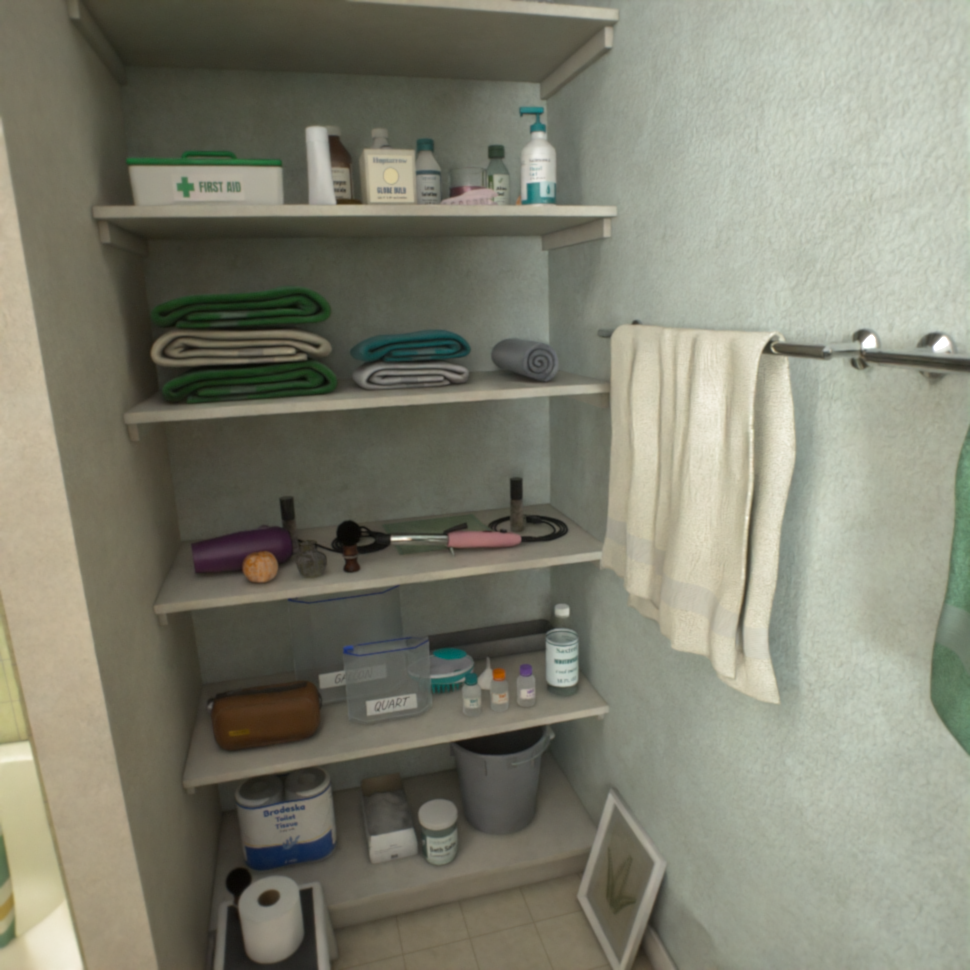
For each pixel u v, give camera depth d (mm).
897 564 800
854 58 787
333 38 1342
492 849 1739
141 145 1489
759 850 1115
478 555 1546
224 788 1884
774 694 970
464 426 1818
